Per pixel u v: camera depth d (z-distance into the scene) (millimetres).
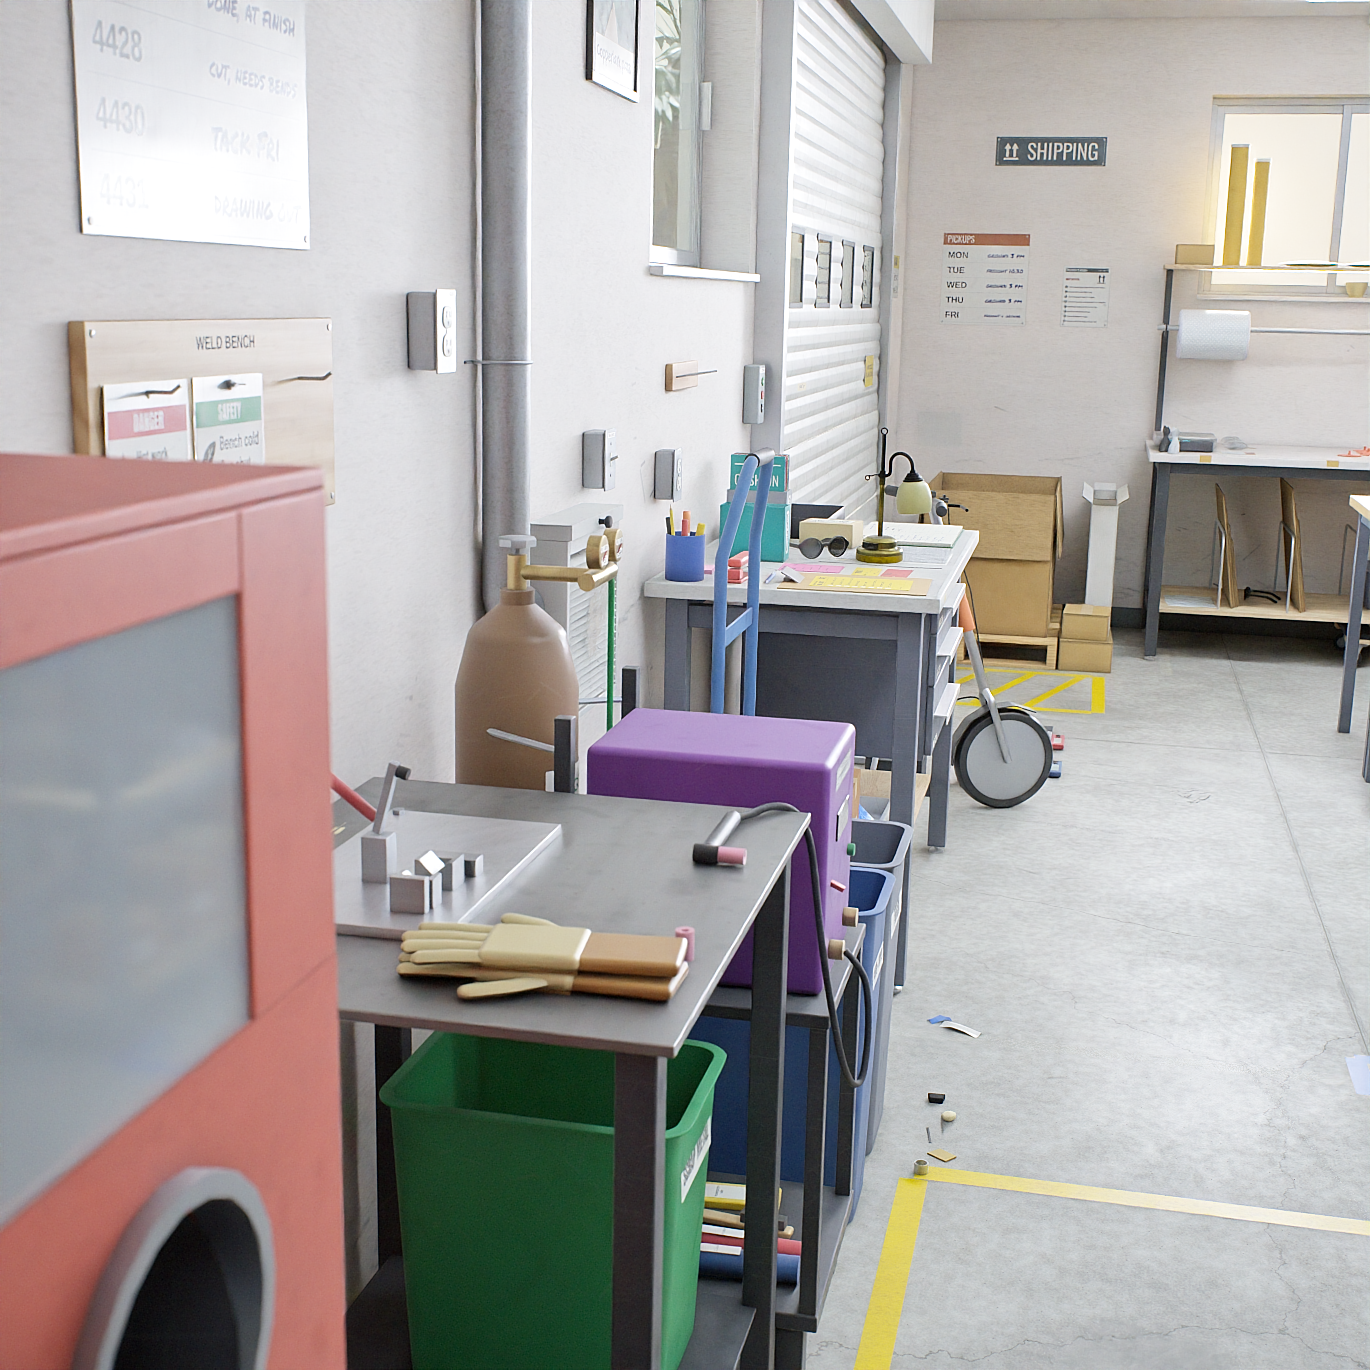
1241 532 8373
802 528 4479
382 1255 2500
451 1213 2134
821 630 3847
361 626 2397
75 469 894
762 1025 2302
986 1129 3328
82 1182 752
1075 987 4032
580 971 1696
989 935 4353
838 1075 2892
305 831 947
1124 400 8372
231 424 1957
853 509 6858
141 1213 799
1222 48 7975
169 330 1817
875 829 3314
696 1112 2101
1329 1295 2791
